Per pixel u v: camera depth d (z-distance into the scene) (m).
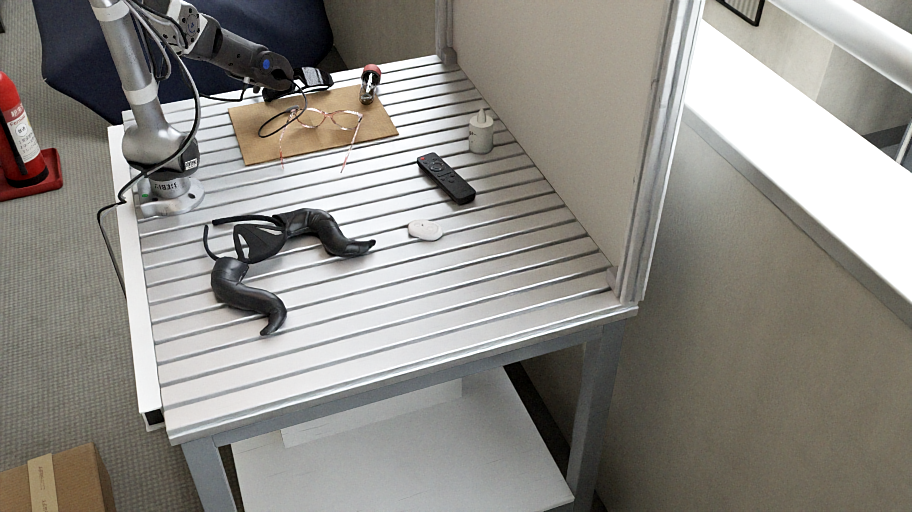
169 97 2.873
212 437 1.155
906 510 0.977
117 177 1.536
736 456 1.298
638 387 1.564
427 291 1.299
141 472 1.939
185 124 1.663
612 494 1.808
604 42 1.198
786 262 1.073
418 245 1.381
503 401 1.790
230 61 1.505
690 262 1.289
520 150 1.585
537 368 2.071
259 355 1.203
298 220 1.383
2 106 2.577
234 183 1.514
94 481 1.762
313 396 1.161
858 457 1.033
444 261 1.351
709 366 1.309
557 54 1.352
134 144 1.389
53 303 2.359
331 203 1.468
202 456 1.171
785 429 1.161
